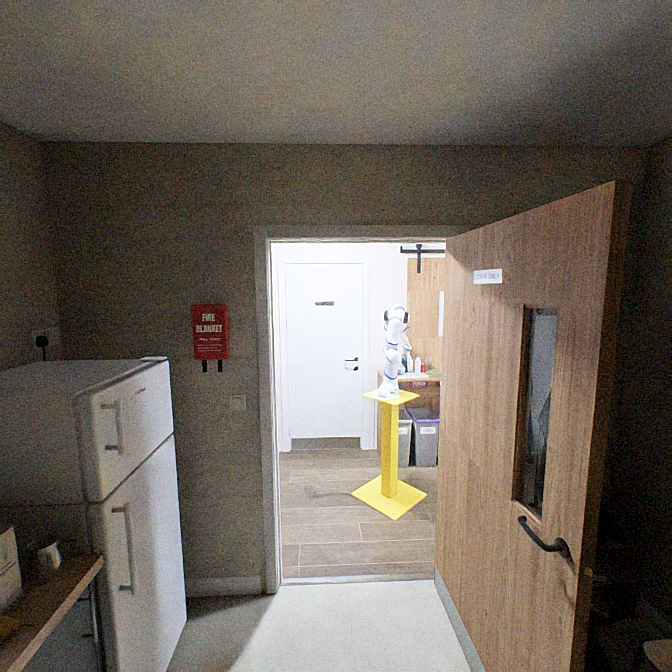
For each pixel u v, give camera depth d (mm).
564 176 1744
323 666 1579
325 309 3503
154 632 1422
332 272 3458
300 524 2532
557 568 997
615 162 1746
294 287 3462
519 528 1175
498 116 1423
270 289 1795
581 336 895
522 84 1199
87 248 1695
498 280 1275
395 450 2805
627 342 1871
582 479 900
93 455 1075
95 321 1741
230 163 1671
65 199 1662
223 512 1902
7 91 1216
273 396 1858
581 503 905
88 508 1112
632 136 1623
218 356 1747
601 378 851
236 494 1891
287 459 3498
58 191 1656
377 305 3518
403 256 3465
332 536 2406
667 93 1262
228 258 1728
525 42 993
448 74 1140
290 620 1799
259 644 1679
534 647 1106
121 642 1188
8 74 1121
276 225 1703
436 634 1721
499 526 1299
